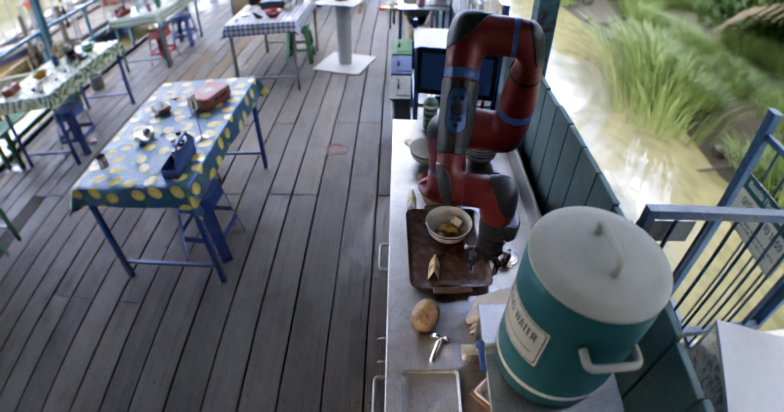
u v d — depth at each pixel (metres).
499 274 1.345
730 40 5.561
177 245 2.582
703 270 1.161
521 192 1.617
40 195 2.955
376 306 2.290
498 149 1.326
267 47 4.928
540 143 1.570
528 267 0.645
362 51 4.975
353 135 3.531
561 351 0.628
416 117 2.155
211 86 2.439
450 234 1.423
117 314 2.169
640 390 0.825
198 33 5.772
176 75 4.593
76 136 3.230
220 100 2.426
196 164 1.971
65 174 3.165
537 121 1.599
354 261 2.521
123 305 2.218
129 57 5.207
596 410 0.756
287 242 2.625
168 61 4.713
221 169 3.182
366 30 5.585
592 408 0.759
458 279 1.324
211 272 2.444
